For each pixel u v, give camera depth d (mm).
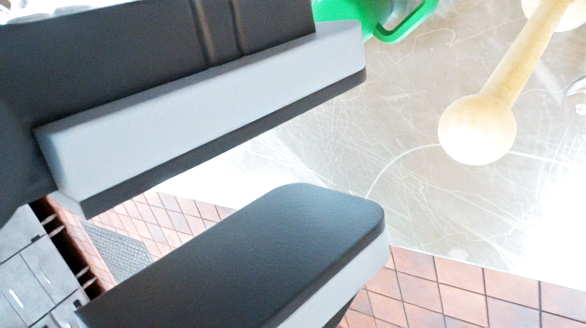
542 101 174
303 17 50
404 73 201
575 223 192
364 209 64
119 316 53
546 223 199
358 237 58
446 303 1615
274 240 61
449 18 177
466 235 229
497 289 1444
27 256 3624
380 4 178
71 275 3912
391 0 187
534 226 204
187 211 2424
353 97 224
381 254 61
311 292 52
